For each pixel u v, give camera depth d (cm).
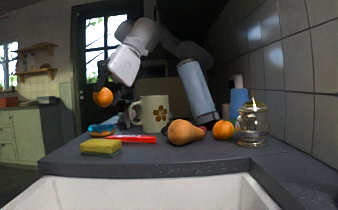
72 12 301.1
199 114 73.4
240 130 51.2
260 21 62.6
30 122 257.5
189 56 112.0
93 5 300.8
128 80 66.0
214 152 50.5
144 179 45.5
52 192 43.7
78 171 45.4
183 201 45.4
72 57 308.3
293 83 47.2
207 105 73.3
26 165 269.9
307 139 41.8
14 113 255.3
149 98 74.5
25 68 288.2
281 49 51.6
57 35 305.9
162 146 58.1
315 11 34.0
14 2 268.3
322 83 35.5
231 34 97.0
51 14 302.1
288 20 45.6
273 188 32.7
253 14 67.5
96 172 45.4
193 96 74.4
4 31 302.3
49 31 304.9
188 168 45.4
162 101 75.5
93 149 49.9
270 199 32.7
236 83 86.9
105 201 45.3
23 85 312.2
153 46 112.5
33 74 311.4
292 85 47.8
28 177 242.2
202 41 180.7
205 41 170.4
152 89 95.8
